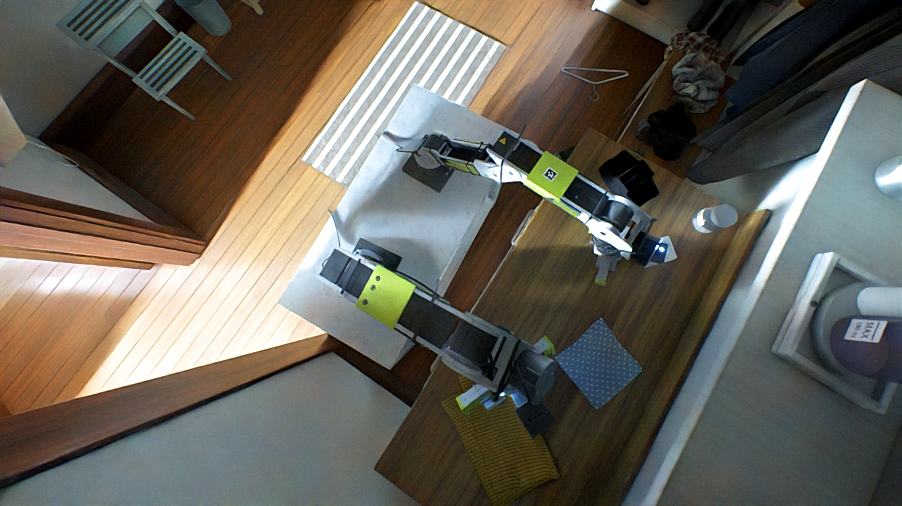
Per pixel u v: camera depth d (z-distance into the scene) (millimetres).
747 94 979
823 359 380
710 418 389
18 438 455
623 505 682
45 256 1277
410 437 769
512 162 609
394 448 766
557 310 814
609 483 731
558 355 790
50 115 1685
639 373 784
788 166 828
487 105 1858
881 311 362
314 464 776
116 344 1665
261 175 1811
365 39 1950
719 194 1048
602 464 751
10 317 1700
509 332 473
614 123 1823
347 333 919
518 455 756
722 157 888
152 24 1826
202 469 597
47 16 1497
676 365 755
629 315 808
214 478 595
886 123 450
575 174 598
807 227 427
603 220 596
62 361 1655
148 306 1695
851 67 584
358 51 1936
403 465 759
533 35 1931
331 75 1912
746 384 395
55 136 1732
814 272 407
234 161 1828
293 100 1888
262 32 1972
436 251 955
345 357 1472
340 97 1885
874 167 439
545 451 746
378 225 973
